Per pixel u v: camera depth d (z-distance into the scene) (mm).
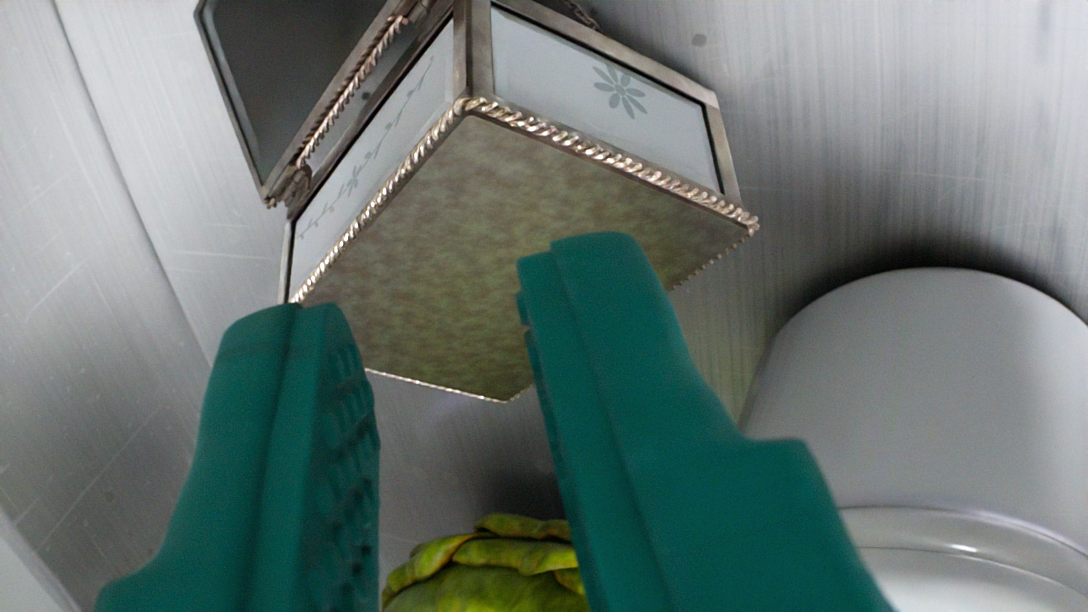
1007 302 163
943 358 153
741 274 205
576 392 61
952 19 148
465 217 152
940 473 133
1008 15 143
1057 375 150
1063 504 128
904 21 153
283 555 52
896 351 159
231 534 54
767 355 198
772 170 185
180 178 262
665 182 147
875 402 152
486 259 163
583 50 157
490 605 233
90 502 274
